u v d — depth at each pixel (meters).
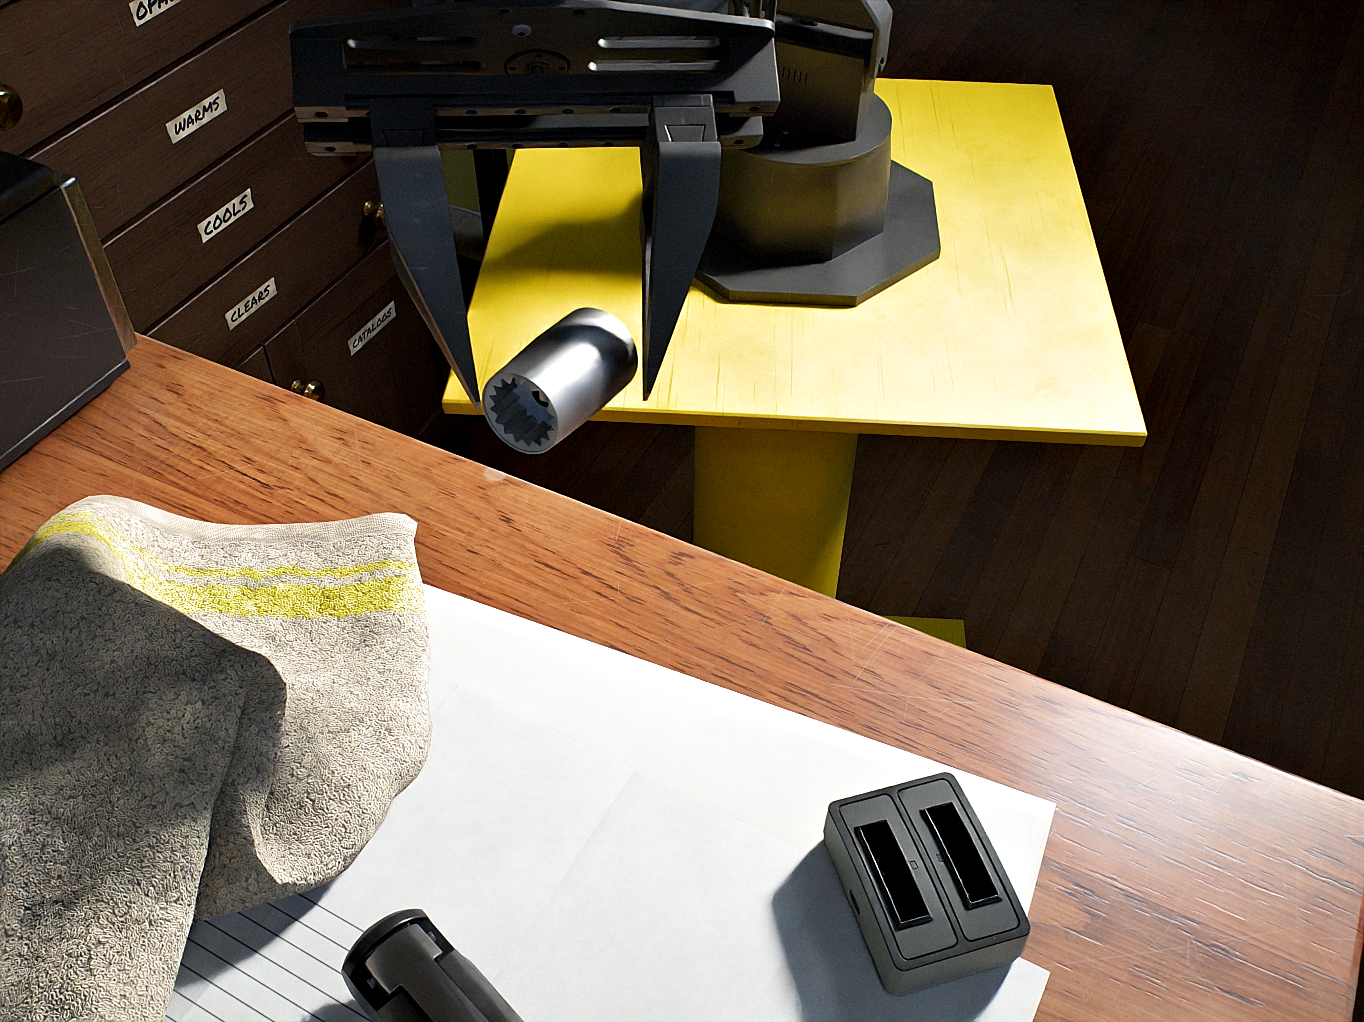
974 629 1.670
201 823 0.385
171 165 1.165
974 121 1.032
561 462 1.876
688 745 0.455
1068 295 0.874
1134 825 0.435
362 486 0.542
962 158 0.994
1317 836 0.433
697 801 0.439
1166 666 1.632
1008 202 0.952
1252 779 0.448
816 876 0.420
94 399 0.579
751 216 0.867
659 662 0.480
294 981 0.394
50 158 1.046
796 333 0.842
